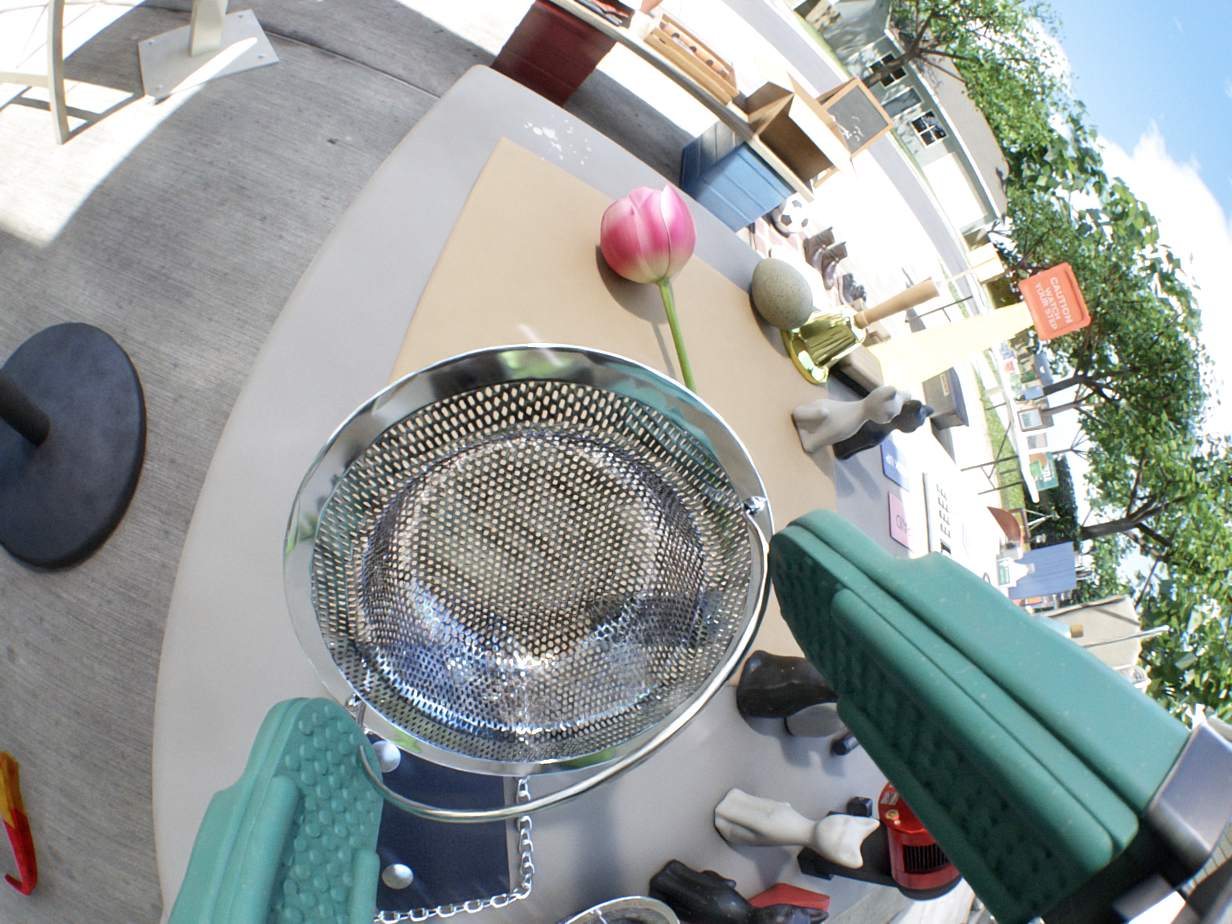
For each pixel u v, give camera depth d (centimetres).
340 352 21.0
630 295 34.5
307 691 16.4
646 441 9.4
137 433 55.5
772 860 29.7
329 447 7.8
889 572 5.4
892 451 59.8
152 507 58.5
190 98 65.9
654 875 23.4
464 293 26.0
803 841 22.7
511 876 18.8
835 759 37.4
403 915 14.8
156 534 58.1
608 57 188.3
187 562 14.6
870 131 262.8
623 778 24.5
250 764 5.1
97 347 50.1
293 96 87.1
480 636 13.1
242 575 16.0
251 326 76.8
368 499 8.3
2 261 31.0
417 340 23.7
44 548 38.0
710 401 37.0
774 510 38.9
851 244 322.7
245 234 77.5
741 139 154.0
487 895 16.6
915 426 41.3
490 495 12.1
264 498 17.4
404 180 25.0
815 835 22.0
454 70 125.0
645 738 12.0
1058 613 172.0
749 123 150.3
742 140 153.1
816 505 43.4
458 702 11.0
